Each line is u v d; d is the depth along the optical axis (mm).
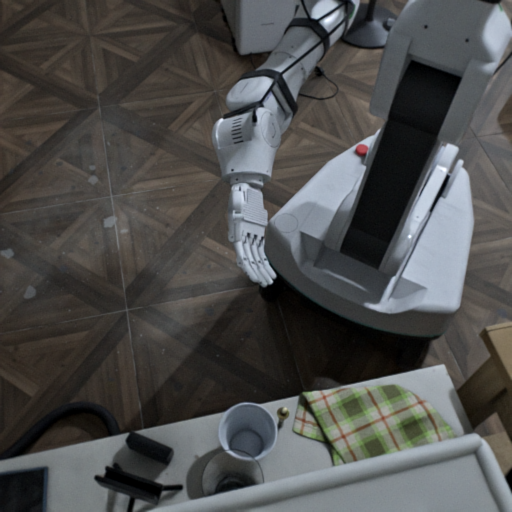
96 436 1643
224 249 2002
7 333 1813
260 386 1733
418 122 1181
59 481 883
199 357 1781
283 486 496
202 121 2343
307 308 1881
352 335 1831
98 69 2506
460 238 1588
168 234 2033
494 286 1941
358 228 1440
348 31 2648
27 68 2501
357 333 1835
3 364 1756
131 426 1660
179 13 2736
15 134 2284
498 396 963
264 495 492
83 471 892
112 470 797
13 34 2627
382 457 513
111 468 799
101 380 1734
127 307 1871
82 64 2522
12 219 2056
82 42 2605
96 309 1865
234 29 2468
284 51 1034
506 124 2367
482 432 1670
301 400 958
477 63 1022
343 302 1558
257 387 1731
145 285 1918
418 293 1502
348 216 1445
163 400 1704
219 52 2584
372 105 1207
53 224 2047
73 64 2521
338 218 1457
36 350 1783
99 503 867
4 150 2236
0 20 2681
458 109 1107
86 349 1788
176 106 2388
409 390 963
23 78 2465
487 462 510
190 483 885
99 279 1927
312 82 2486
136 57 2555
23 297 1884
